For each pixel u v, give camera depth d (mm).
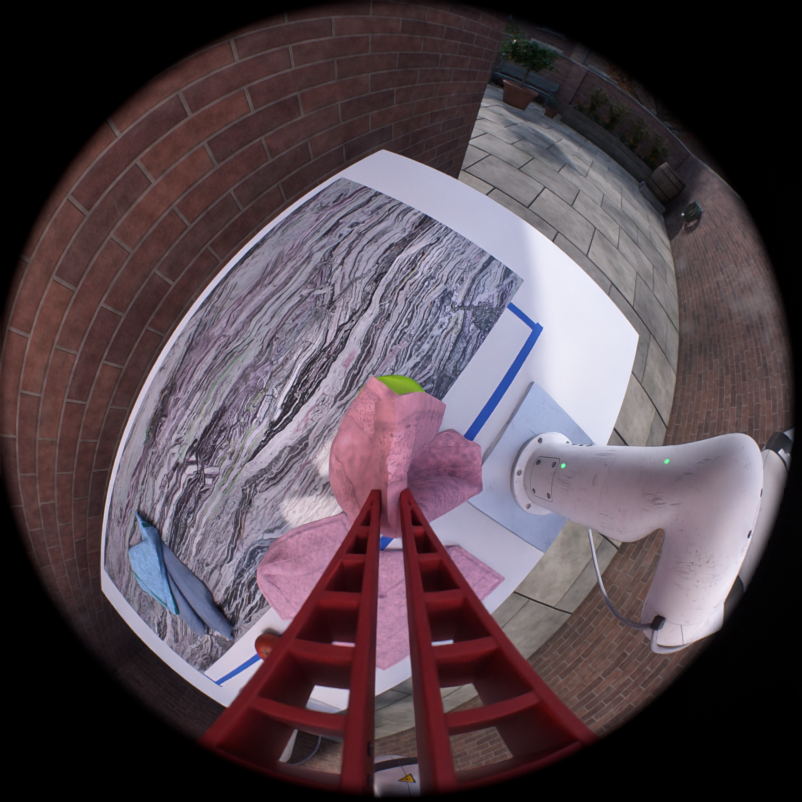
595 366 356
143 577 232
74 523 190
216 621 237
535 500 281
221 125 161
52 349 111
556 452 263
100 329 216
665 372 1294
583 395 348
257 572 267
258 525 299
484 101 1795
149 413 307
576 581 1065
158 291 313
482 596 299
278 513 304
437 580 56
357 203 371
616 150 1700
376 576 56
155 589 233
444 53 191
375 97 307
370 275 352
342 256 354
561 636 931
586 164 1686
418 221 370
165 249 270
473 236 374
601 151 1935
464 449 299
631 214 1588
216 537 291
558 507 227
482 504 308
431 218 373
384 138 476
